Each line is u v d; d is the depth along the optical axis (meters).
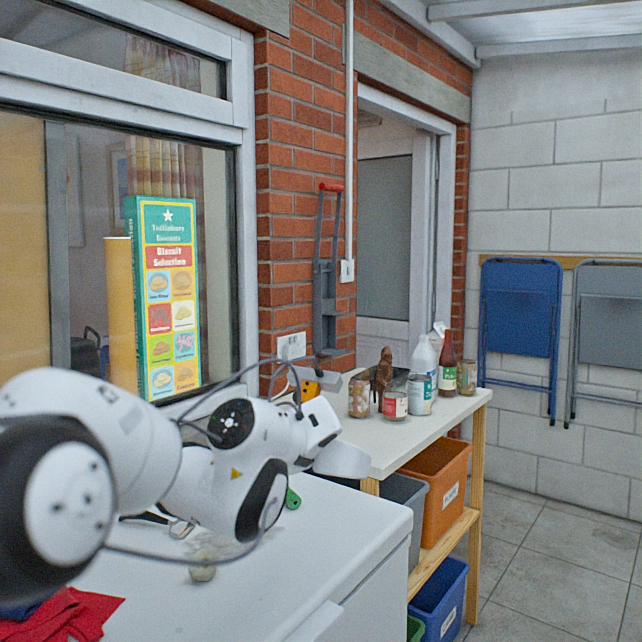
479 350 2.993
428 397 1.568
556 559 2.357
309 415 0.783
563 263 2.721
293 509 1.129
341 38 1.893
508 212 2.875
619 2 1.918
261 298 1.707
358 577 0.960
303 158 1.768
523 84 2.762
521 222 2.840
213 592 0.870
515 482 3.010
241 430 0.649
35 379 0.419
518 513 2.747
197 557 0.900
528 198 2.806
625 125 2.511
